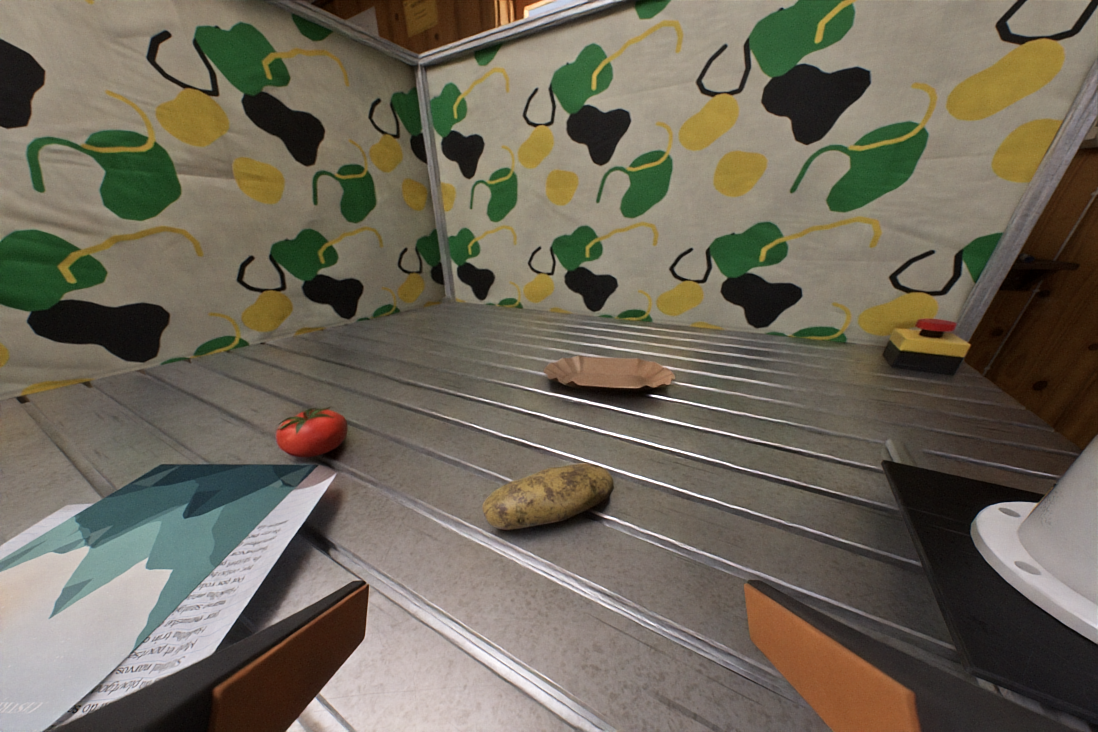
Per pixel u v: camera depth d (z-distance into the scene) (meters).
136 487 0.308
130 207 0.535
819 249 0.633
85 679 0.174
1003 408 0.422
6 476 0.326
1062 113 0.459
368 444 0.367
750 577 0.228
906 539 0.247
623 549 0.243
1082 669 0.154
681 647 0.185
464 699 0.166
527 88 0.763
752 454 0.343
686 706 0.162
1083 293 0.998
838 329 0.667
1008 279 1.050
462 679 0.173
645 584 0.219
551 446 0.360
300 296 0.759
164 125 0.545
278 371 0.566
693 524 0.262
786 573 0.224
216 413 0.436
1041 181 0.477
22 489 0.309
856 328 0.653
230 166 0.618
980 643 0.164
